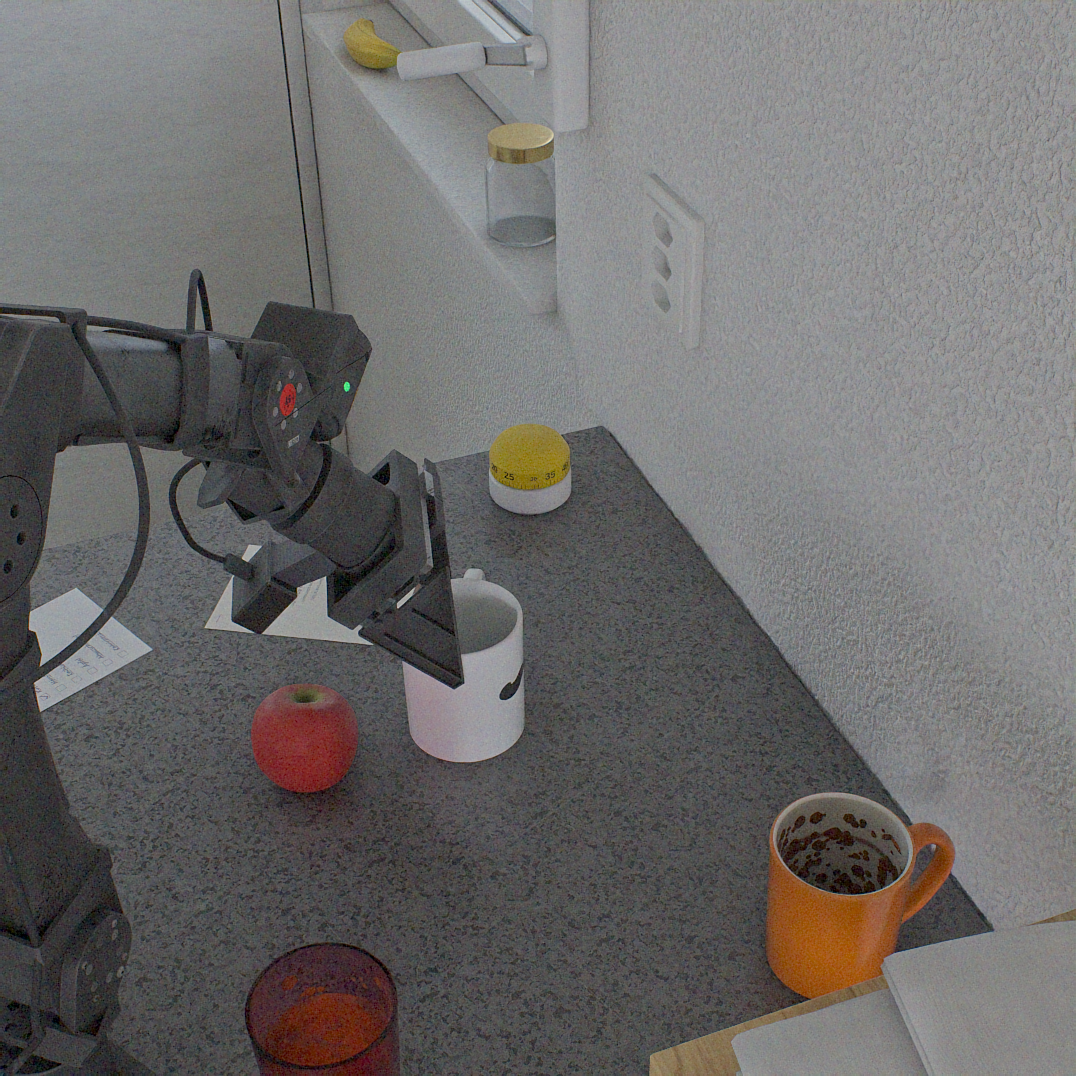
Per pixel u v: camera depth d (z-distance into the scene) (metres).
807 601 1.097
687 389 1.215
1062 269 0.748
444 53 1.315
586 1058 0.884
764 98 0.990
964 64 0.784
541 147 1.481
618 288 1.305
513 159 1.482
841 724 1.091
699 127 1.089
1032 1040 0.655
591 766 1.067
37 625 1.198
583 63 1.244
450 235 1.760
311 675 1.147
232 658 1.163
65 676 1.150
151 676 1.149
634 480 1.337
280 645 1.174
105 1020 0.809
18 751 0.717
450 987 0.924
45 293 2.335
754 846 1.007
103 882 0.800
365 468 2.572
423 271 1.913
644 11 1.131
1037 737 0.860
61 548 1.276
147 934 0.960
